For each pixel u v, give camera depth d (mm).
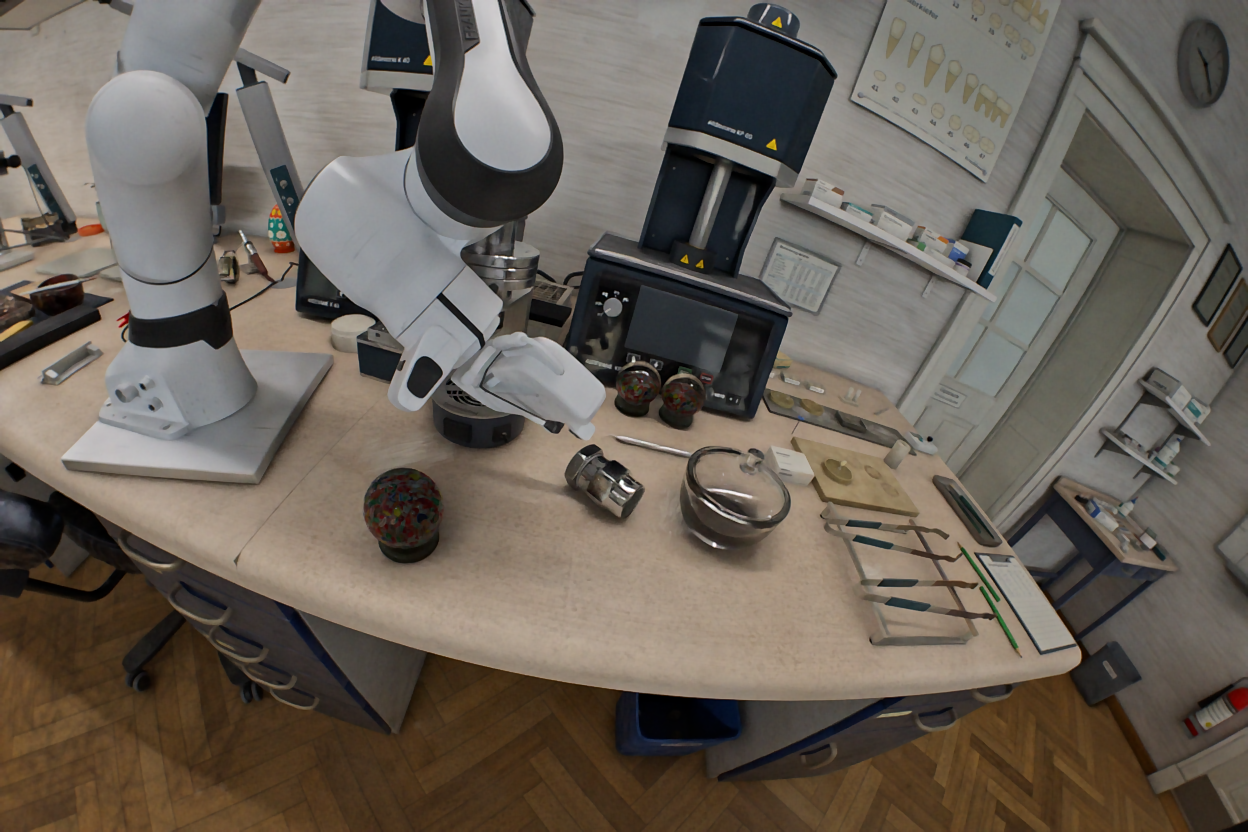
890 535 596
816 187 784
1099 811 852
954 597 471
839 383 1166
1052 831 813
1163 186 693
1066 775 1013
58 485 233
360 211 221
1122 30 478
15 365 267
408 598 315
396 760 776
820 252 1013
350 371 546
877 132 810
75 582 643
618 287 651
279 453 383
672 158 703
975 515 719
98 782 365
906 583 455
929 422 1753
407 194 255
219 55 204
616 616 367
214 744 596
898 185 883
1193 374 1098
